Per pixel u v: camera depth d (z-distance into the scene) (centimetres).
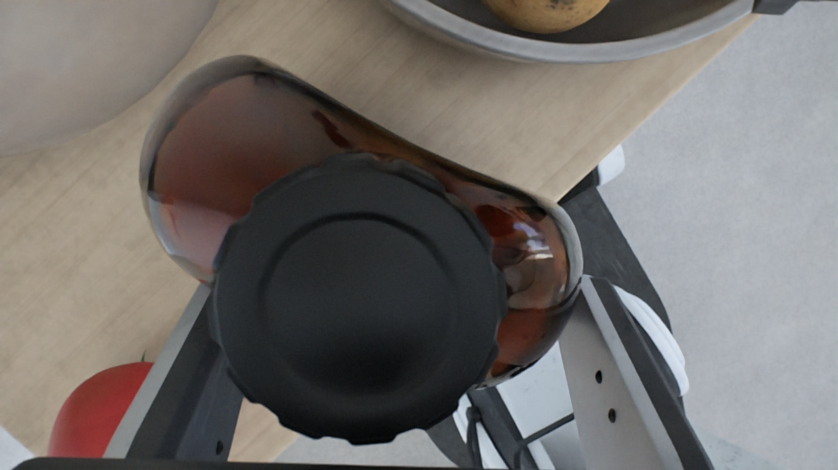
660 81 27.6
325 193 6.2
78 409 22.5
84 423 22.1
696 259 119.7
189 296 27.7
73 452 21.7
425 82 26.9
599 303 12.5
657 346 50.6
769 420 125.9
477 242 6.4
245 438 28.8
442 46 26.8
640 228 118.0
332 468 7.2
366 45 26.5
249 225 6.2
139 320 27.7
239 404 12.4
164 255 27.3
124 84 26.1
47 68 25.8
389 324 6.3
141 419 9.0
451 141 27.4
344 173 6.2
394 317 6.3
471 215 6.4
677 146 116.1
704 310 121.4
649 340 50.9
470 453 51.9
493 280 6.5
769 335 123.1
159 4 25.7
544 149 27.7
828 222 120.3
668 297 120.5
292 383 6.4
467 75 27.0
